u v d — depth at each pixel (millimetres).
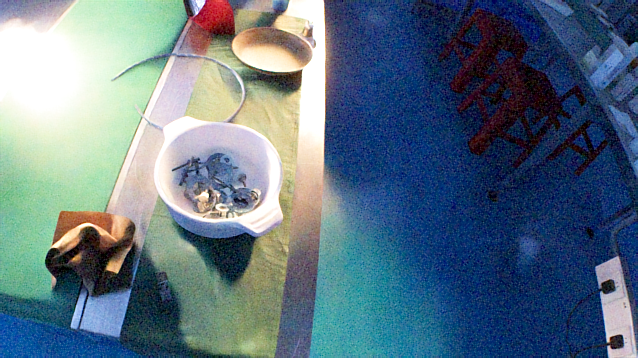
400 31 1860
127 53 548
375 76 1650
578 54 749
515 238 1341
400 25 1893
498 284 1258
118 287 403
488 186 1433
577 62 720
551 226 1383
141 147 473
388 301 1218
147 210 438
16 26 604
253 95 514
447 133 1534
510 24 1320
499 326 1196
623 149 587
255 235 371
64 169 456
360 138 1476
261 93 517
